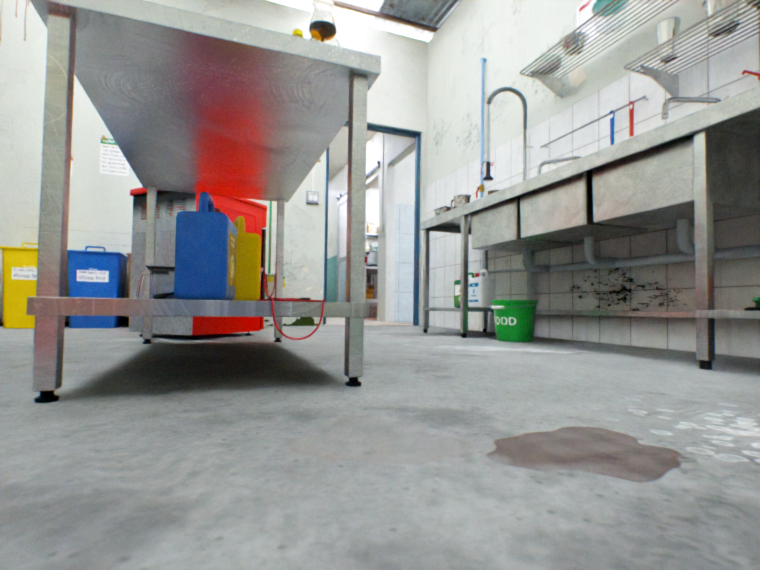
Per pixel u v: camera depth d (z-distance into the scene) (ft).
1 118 10.946
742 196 5.125
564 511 1.319
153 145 5.012
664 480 1.572
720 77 6.338
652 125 7.310
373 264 23.223
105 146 11.732
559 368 4.540
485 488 1.480
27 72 11.163
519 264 10.401
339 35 14.194
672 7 7.061
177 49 3.120
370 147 20.815
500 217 8.152
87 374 3.717
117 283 10.718
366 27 14.540
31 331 9.035
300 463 1.690
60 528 1.175
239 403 2.709
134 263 8.057
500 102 11.310
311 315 3.200
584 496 1.428
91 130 11.628
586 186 6.322
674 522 1.260
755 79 5.924
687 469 1.684
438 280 14.144
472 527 1.215
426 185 15.194
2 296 10.841
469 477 1.575
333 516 1.267
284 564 1.028
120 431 2.076
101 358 4.808
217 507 1.312
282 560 1.044
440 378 3.788
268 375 3.814
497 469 1.657
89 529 1.173
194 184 6.612
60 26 2.726
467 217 9.165
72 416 2.336
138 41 3.032
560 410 2.645
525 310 8.134
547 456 1.812
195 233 3.343
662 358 5.631
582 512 1.314
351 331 3.340
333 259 26.772
